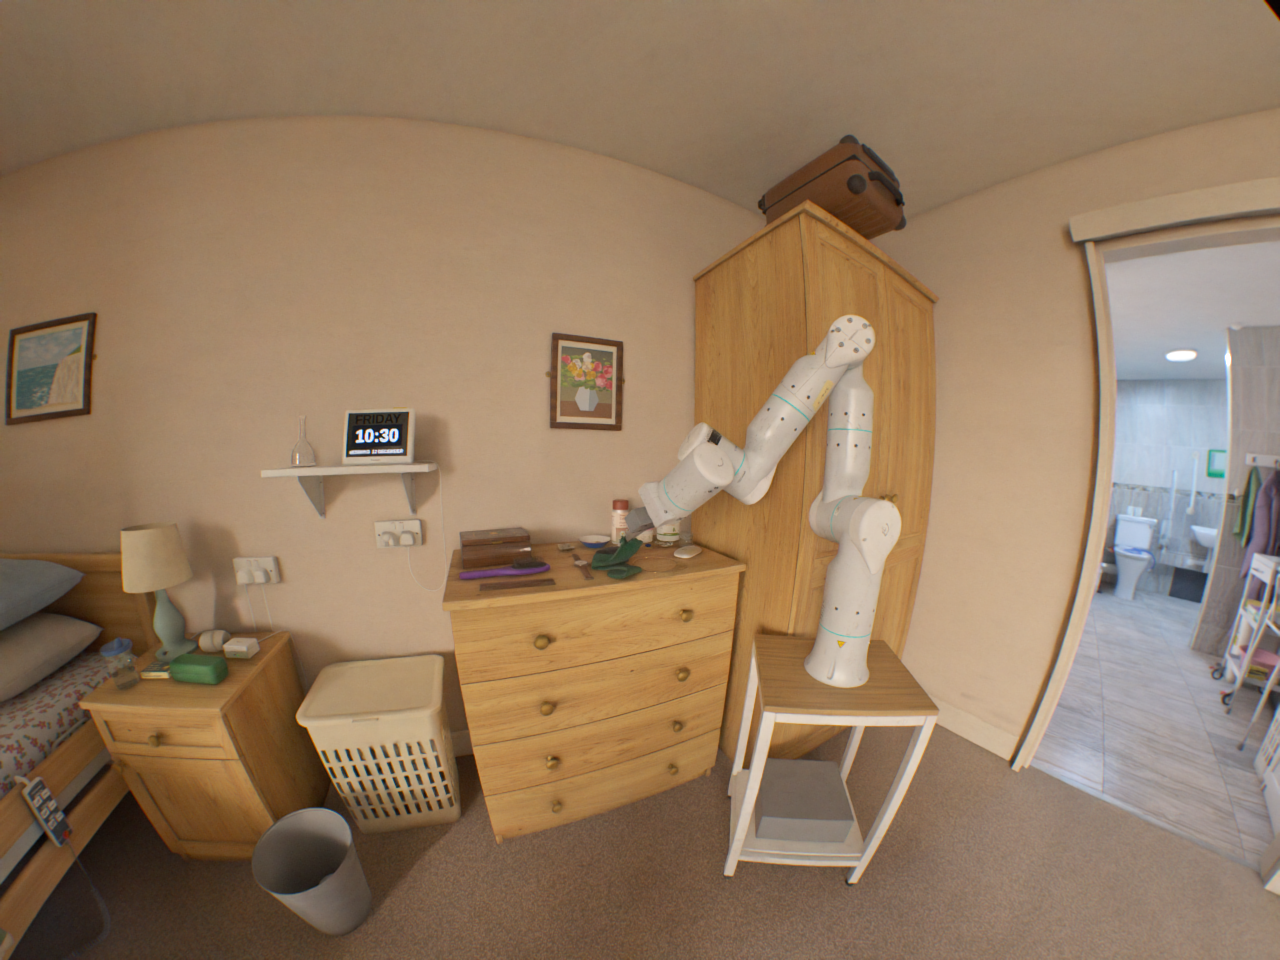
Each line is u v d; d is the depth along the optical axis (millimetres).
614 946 553
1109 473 696
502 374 1098
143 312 554
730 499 1216
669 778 1028
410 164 846
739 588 1182
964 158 781
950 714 1174
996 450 1068
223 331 701
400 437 887
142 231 486
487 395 1088
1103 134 394
